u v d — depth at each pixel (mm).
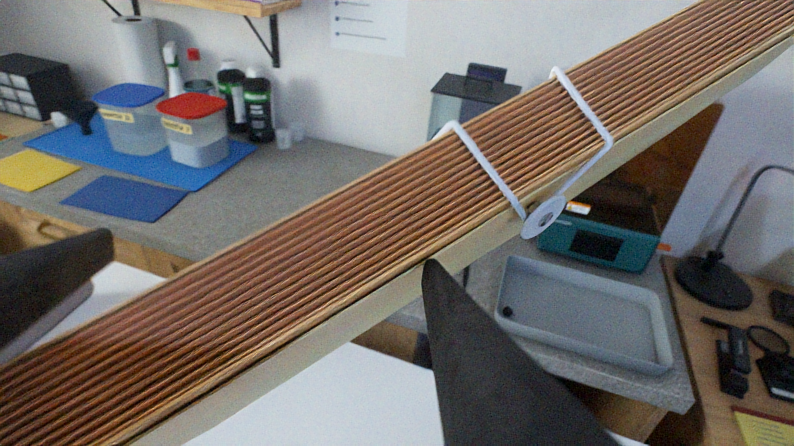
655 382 752
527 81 1132
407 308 845
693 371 920
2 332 85
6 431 90
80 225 1027
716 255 1123
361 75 1267
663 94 140
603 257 966
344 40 1227
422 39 1160
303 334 114
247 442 613
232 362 100
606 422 1043
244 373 109
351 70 1268
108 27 1460
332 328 127
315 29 1238
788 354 975
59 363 96
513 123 130
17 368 93
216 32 1342
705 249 1215
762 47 153
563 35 1052
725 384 874
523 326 788
